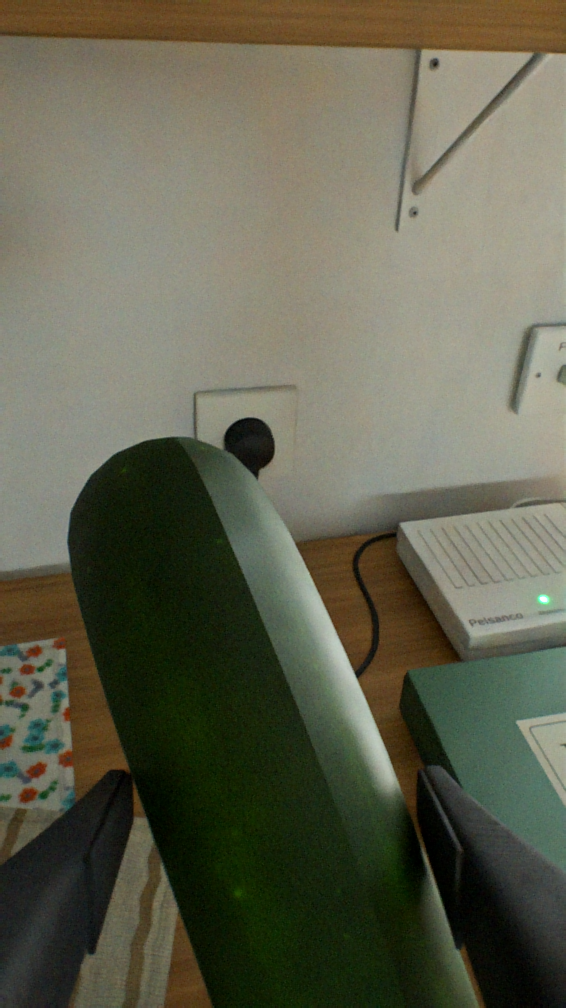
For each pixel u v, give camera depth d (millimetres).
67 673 568
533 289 643
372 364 642
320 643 141
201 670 132
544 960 87
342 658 145
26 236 517
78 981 397
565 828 445
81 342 567
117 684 140
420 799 141
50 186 504
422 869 130
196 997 398
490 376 681
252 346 605
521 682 534
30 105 476
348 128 533
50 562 666
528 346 664
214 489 154
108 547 150
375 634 611
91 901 113
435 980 119
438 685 528
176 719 130
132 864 449
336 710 133
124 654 139
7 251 519
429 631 623
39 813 471
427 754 511
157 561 144
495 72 539
